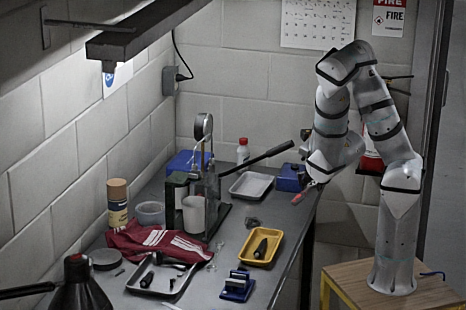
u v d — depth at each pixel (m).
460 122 6.498
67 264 1.775
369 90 2.530
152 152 3.302
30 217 2.393
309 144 2.933
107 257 2.705
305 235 3.230
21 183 2.317
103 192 2.883
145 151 3.226
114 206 2.783
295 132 3.410
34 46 2.294
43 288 1.763
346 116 2.637
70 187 2.627
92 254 2.720
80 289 1.787
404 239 2.607
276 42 3.282
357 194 3.443
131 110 3.035
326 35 3.207
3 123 2.185
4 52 2.147
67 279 1.788
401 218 2.576
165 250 2.709
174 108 3.494
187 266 2.703
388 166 2.609
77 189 2.675
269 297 2.548
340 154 2.734
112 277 2.636
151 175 3.325
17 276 2.362
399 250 2.621
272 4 3.225
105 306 1.822
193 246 2.777
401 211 2.557
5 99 2.180
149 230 2.844
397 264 2.642
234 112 3.446
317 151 2.723
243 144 3.338
